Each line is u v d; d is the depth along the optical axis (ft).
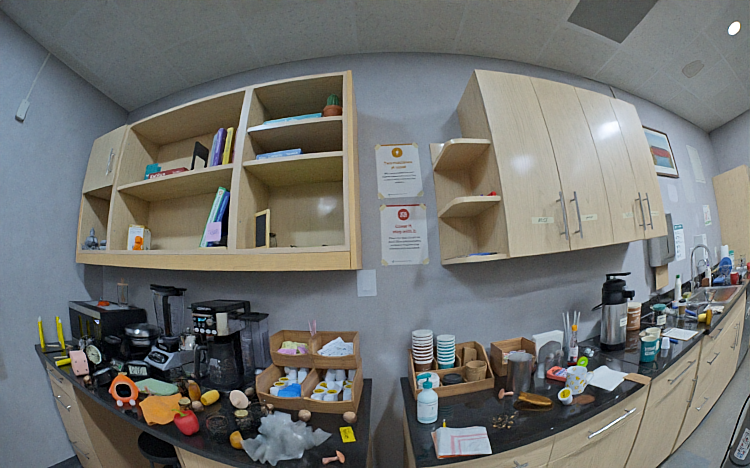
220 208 3.245
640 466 1.281
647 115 4.340
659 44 2.409
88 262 3.012
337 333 3.549
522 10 3.167
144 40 2.916
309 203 4.090
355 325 3.796
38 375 1.417
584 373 2.038
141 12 2.297
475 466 1.655
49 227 2.497
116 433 2.026
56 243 2.681
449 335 3.556
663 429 1.369
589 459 1.516
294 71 4.595
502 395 2.469
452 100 4.375
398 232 4.005
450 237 3.933
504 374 3.112
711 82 2.134
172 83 4.387
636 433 1.499
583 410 1.668
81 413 1.511
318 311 3.844
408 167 4.172
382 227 4.025
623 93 4.448
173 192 3.875
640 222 2.805
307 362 3.110
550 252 2.805
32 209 2.018
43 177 2.274
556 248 2.809
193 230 4.083
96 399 1.512
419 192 4.096
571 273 3.791
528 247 2.827
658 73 3.240
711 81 2.105
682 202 3.885
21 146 1.545
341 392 3.113
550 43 3.789
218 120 4.040
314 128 3.441
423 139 4.252
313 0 3.229
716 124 3.508
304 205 4.088
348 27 3.916
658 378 1.598
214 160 3.347
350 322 3.805
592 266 3.788
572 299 3.713
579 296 3.713
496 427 1.923
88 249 3.149
